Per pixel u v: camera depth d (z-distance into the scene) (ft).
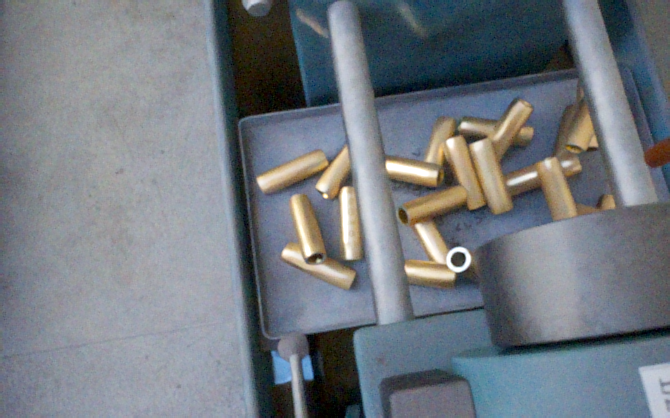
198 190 4.305
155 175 4.341
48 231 4.243
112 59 4.594
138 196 4.301
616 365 0.587
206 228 4.230
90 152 4.396
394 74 1.641
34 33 4.665
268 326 1.570
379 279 1.097
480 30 1.467
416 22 1.381
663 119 1.602
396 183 1.673
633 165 1.140
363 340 0.990
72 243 4.217
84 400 3.937
